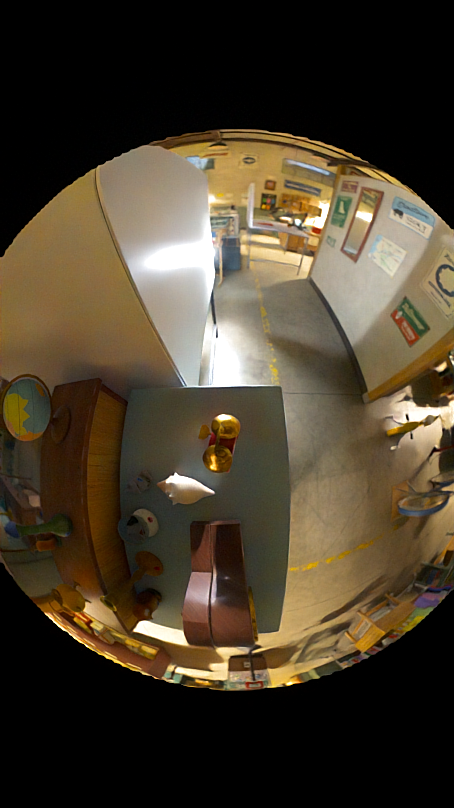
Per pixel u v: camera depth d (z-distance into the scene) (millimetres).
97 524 230
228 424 272
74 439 252
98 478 282
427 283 351
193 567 226
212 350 1378
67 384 300
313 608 695
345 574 845
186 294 425
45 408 181
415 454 1257
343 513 1107
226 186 1731
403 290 632
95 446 290
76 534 175
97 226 53
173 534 314
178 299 364
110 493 314
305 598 777
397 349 921
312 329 1796
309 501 1164
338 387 1525
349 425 1389
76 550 157
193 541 268
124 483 350
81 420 268
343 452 1302
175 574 268
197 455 386
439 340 453
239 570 222
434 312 414
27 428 131
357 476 1220
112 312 200
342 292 1510
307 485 1212
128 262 133
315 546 1012
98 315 195
